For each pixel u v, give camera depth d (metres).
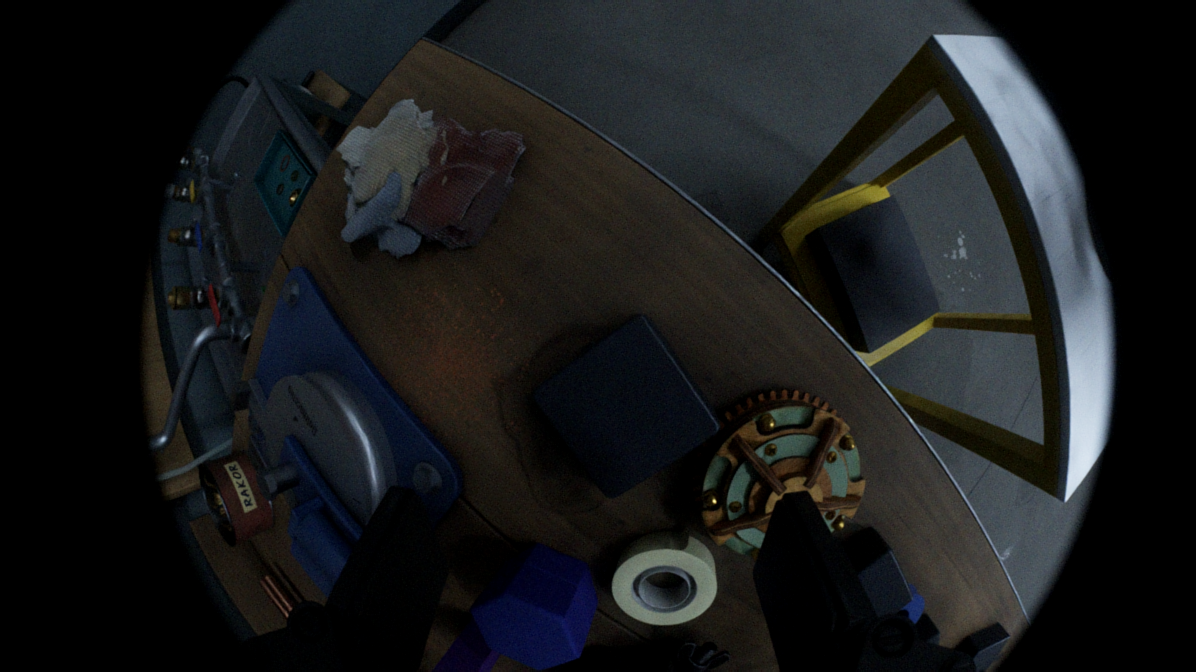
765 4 0.948
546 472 0.209
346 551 0.156
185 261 0.421
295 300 0.215
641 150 1.060
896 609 0.158
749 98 1.002
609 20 1.029
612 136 1.066
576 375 0.171
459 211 0.178
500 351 0.207
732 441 0.163
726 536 0.169
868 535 0.181
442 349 0.210
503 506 0.214
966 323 0.691
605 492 0.174
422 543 0.078
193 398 0.329
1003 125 0.148
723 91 1.011
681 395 0.166
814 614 0.056
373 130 0.186
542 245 0.200
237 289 0.312
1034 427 0.913
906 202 0.960
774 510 0.084
